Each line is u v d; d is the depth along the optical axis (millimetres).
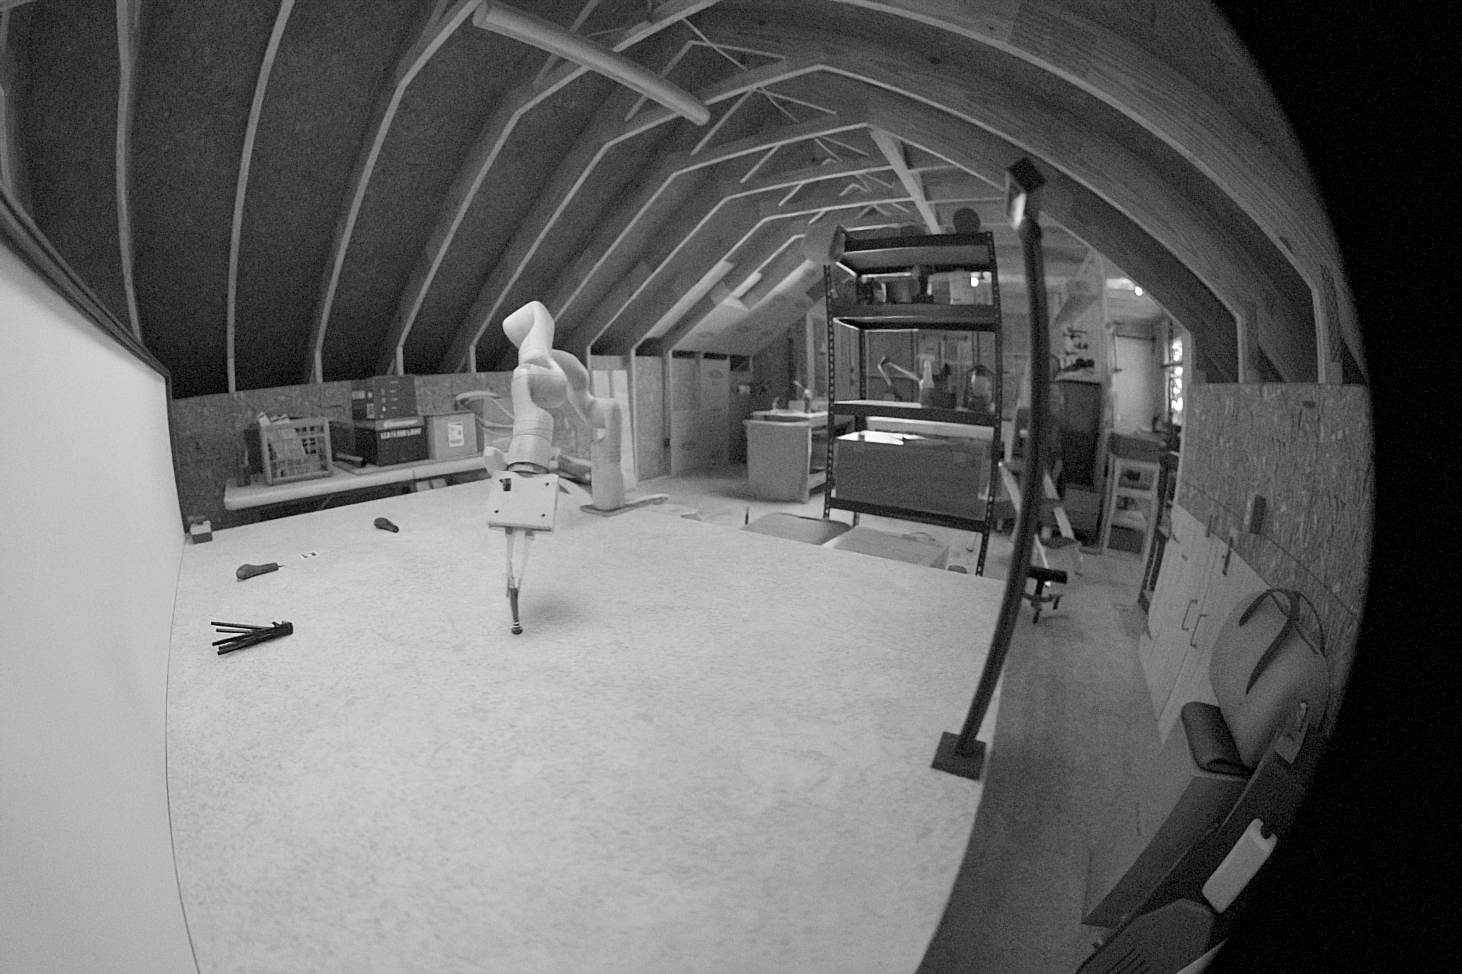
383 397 2251
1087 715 960
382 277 2867
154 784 296
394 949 229
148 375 834
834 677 577
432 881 305
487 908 282
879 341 7572
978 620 643
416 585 963
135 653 406
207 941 176
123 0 428
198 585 898
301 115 1582
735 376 6161
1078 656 1288
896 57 1125
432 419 2375
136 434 664
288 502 1865
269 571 1005
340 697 567
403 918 261
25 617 159
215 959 163
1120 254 1014
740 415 6376
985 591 738
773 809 374
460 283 3279
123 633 380
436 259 2664
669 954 236
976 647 569
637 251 3750
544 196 2759
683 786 423
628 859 336
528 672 652
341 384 3020
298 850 308
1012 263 3580
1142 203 630
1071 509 2394
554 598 899
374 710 547
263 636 695
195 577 943
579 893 301
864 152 2274
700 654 679
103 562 367
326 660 656
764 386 6315
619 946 247
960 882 634
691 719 532
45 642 180
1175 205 520
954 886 631
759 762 444
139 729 323
